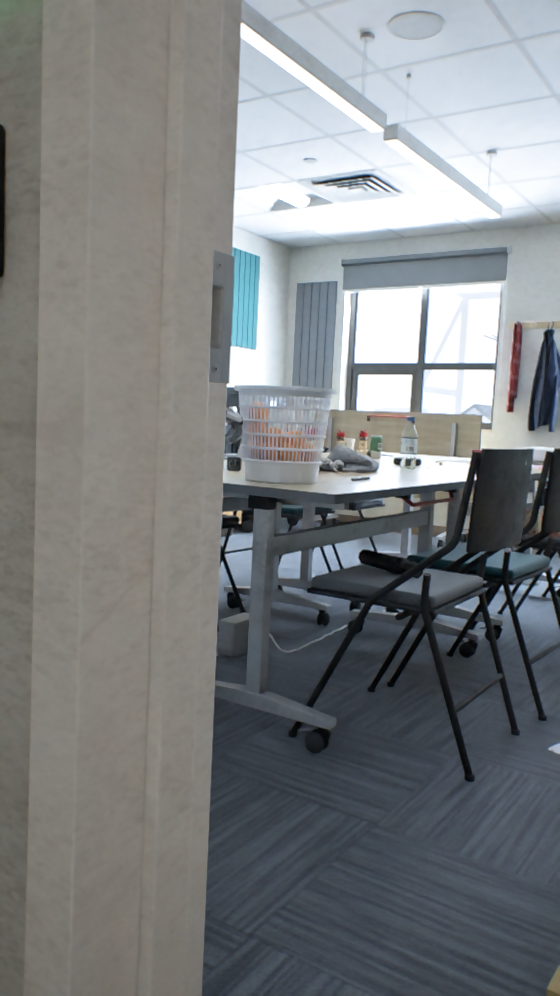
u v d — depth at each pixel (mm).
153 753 679
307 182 5312
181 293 645
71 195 588
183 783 707
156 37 619
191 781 716
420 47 3374
